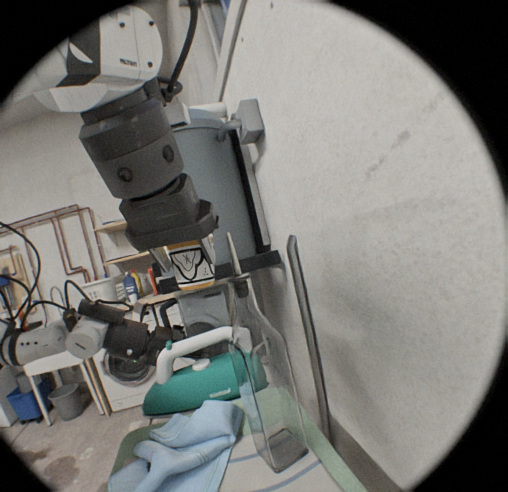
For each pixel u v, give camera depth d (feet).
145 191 0.779
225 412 1.279
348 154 1.062
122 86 0.604
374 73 0.778
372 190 0.984
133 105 0.661
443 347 0.805
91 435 5.826
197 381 1.629
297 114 1.363
